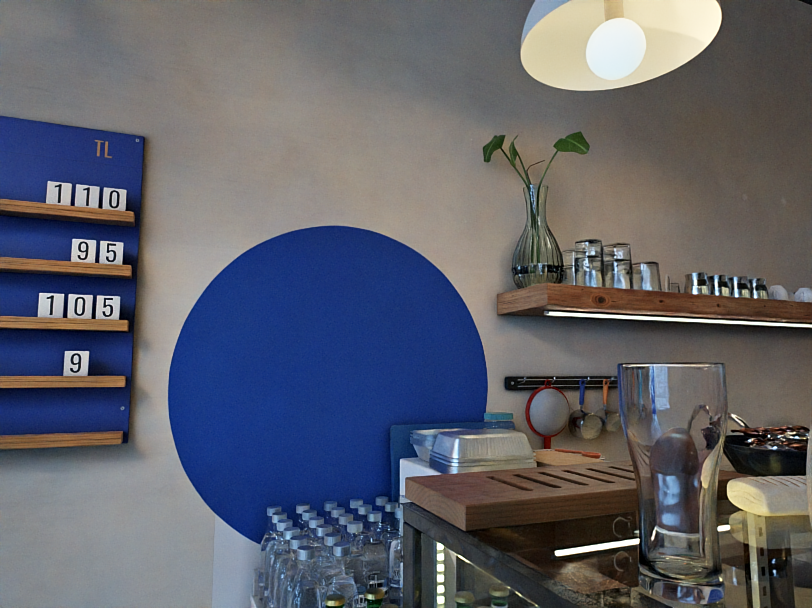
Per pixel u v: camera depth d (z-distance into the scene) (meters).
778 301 1.740
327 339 1.420
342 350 1.432
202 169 1.345
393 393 1.474
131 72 1.305
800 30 2.335
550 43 1.422
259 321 1.359
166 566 1.229
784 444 0.787
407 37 1.601
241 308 1.346
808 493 0.613
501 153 1.686
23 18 1.230
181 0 1.366
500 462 1.183
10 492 1.134
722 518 1.866
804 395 2.108
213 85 1.375
